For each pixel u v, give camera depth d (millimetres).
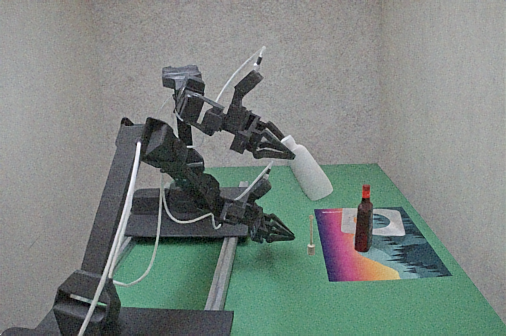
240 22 1842
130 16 1869
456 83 1023
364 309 741
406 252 940
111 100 2019
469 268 961
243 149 651
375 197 1308
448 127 1098
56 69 1567
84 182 1825
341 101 1926
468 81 948
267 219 951
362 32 1808
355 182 1465
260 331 700
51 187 1536
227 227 1062
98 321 477
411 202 1468
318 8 1790
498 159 816
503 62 768
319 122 1970
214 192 864
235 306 779
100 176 2002
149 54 1926
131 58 1939
